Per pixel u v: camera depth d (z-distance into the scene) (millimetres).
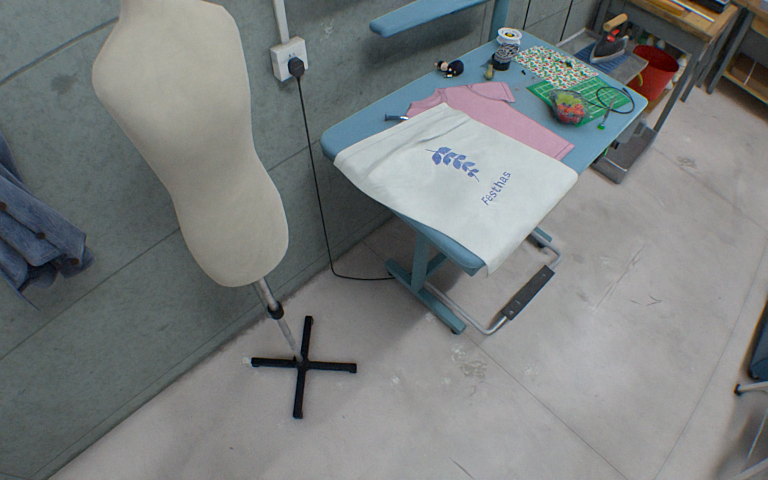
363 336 1738
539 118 1205
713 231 2033
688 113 2630
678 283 1854
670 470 1376
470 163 1087
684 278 1869
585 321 1759
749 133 2547
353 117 1199
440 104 1223
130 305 1198
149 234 1099
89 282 1033
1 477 1137
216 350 1697
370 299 1834
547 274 1781
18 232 644
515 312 1683
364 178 1067
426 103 1233
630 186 2209
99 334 1165
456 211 973
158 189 1035
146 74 499
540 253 1961
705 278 1866
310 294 1848
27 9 563
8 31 560
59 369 1112
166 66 509
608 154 2335
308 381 1630
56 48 646
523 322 1764
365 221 1919
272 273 1654
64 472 1368
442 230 969
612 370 1628
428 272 1723
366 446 1489
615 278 1878
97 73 484
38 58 631
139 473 1397
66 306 1014
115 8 683
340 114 1359
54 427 1226
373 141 1137
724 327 1710
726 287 1833
